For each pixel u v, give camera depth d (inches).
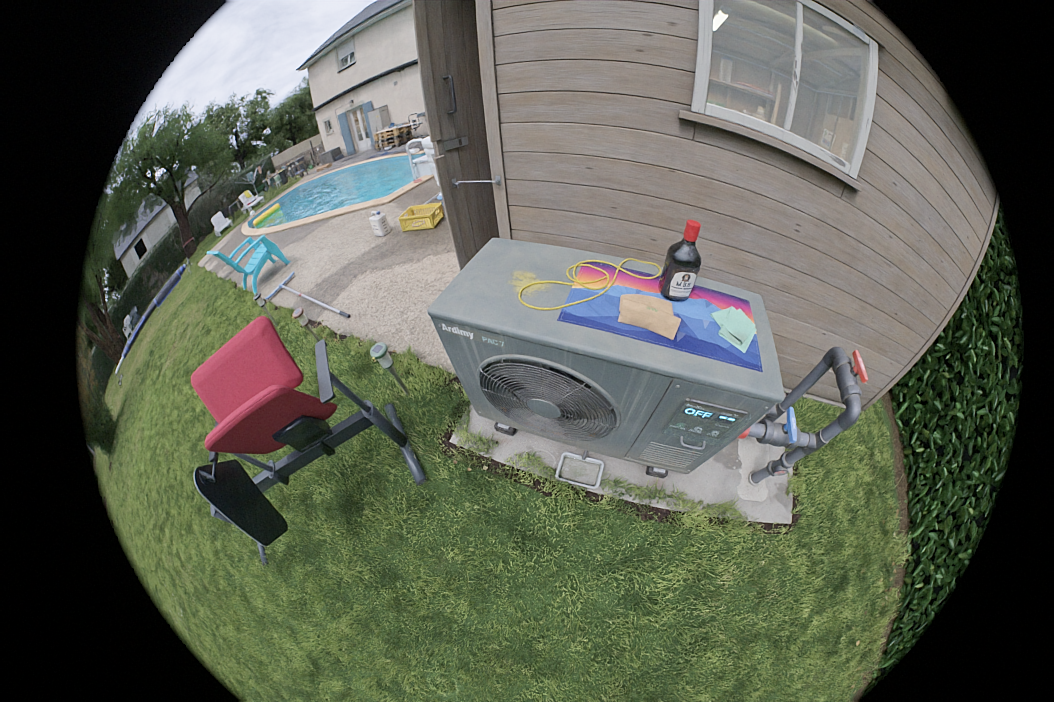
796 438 25.15
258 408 19.75
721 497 39.74
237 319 75.57
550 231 46.23
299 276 90.51
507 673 22.68
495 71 27.09
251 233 156.46
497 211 45.65
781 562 29.74
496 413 45.08
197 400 49.37
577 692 20.07
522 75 27.13
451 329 30.77
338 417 50.37
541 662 23.92
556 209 42.72
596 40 21.04
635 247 43.21
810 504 34.70
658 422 31.18
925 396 29.77
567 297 29.81
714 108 22.64
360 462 45.27
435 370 57.74
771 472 35.14
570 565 35.32
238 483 21.16
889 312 27.42
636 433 34.88
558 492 41.71
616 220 40.83
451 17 21.40
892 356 31.79
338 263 92.74
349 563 32.27
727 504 37.63
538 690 20.50
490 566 35.14
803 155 20.98
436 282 79.25
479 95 35.82
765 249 34.16
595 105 28.43
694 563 33.46
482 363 33.64
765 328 26.69
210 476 15.37
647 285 31.03
